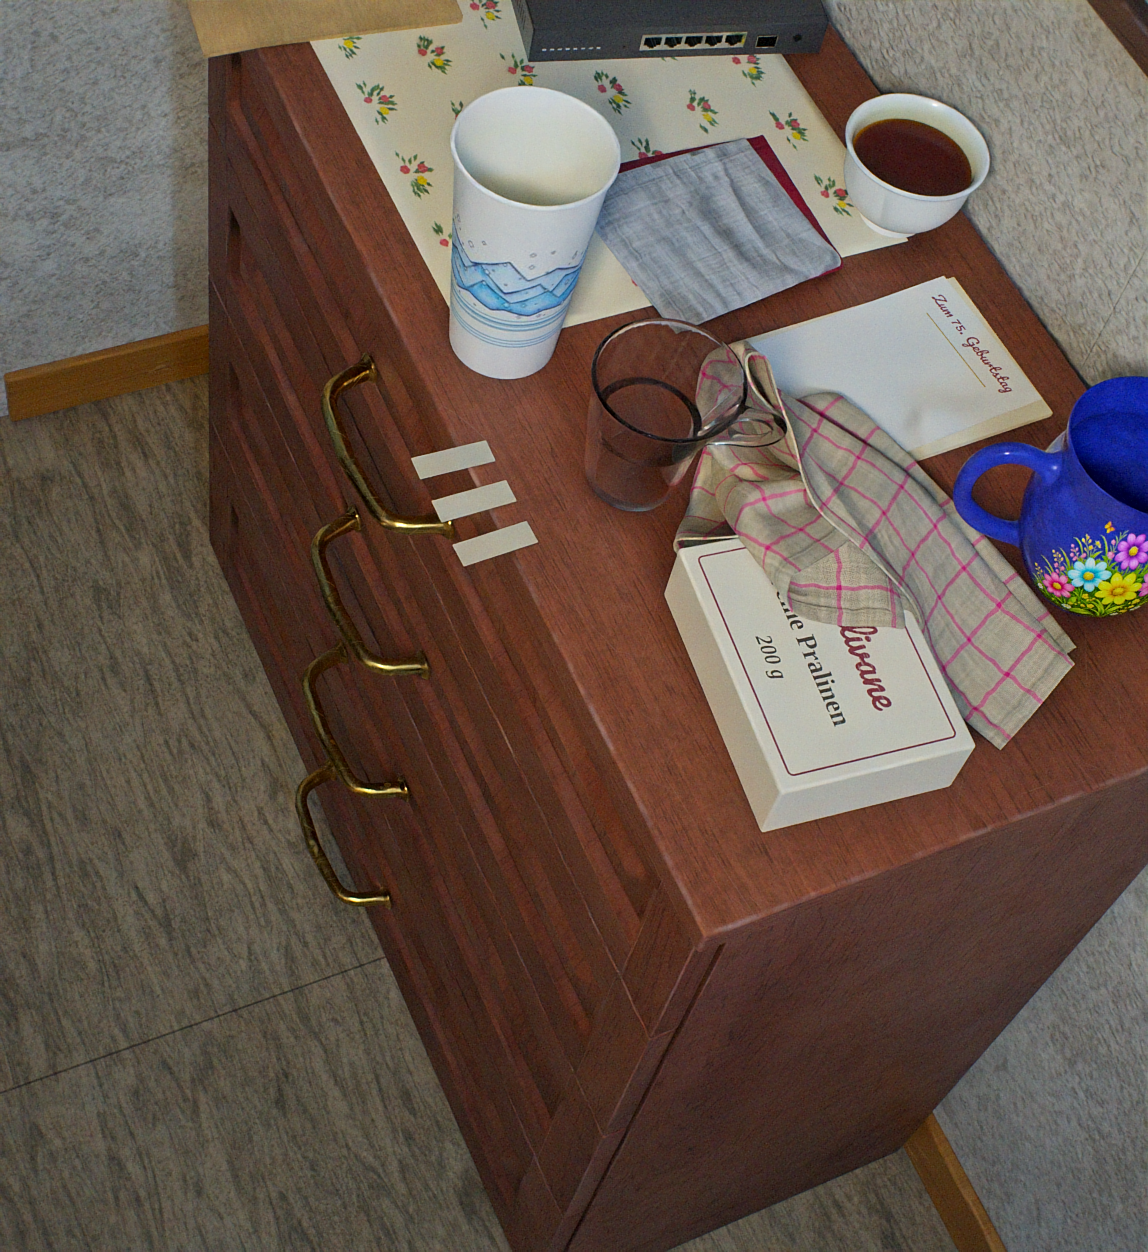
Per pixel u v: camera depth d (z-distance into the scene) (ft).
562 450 3.818
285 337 4.946
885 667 3.481
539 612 3.626
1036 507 3.616
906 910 3.855
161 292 6.782
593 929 3.989
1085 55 3.902
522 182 3.764
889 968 4.162
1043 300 4.256
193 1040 5.867
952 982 4.504
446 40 4.374
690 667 3.600
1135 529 3.477
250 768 6.366
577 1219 4.912
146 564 6.713
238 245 5.164
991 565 3.781
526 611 3.690
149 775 6.302
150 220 6.478
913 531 3.676
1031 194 4.189
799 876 3.407
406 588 4.594
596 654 3.586
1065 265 4.152
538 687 3.899
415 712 4.764
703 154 4.258
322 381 4.695
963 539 3.742
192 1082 5.799
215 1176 5.664
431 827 4.963
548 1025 4.479
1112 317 4.059
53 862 6.099
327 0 4.373
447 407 3.834
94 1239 5.521
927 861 3.503
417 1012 5.665
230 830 6.242
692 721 3.540
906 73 4.482
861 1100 5.148
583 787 3.811
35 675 6.431
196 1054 5.846
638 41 4.383
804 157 4.338
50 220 6.288
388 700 4.967
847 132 4.108
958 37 4.265
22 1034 5.801
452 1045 5.401
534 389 3.888
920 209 4.084
